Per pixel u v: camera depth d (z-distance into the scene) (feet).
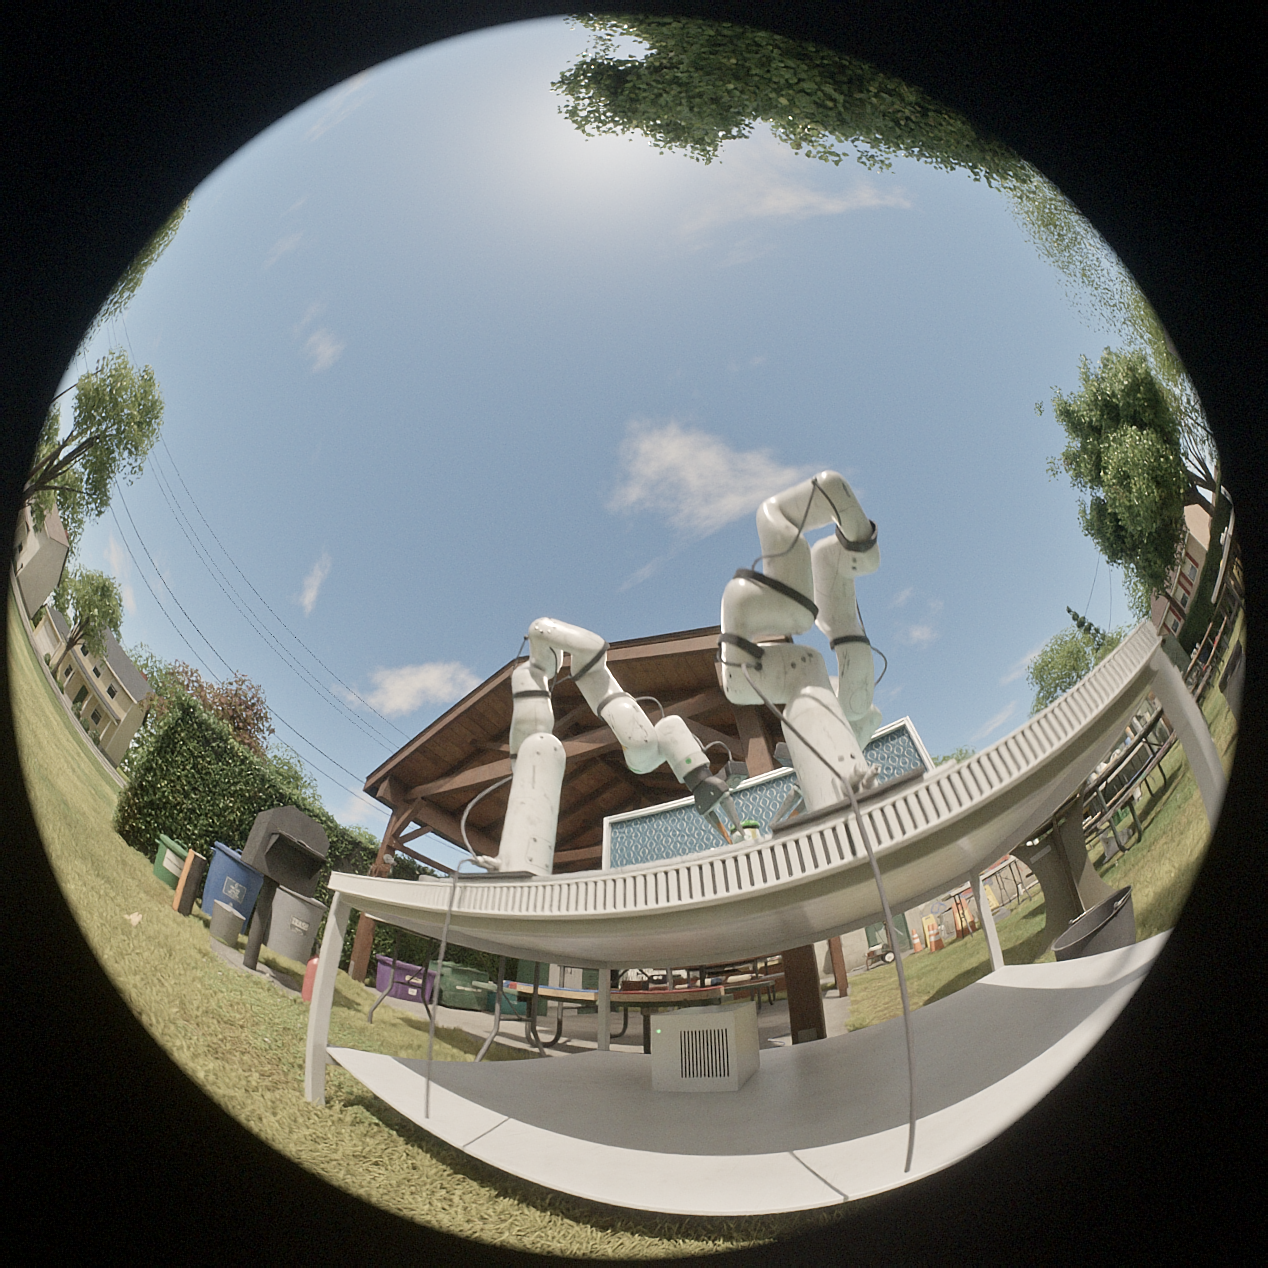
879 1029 1.795
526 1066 2.041
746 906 1.014
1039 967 0.839
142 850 2.657
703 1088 1.454
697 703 8.412
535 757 2.238
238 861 4.982
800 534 1.851
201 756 6.137
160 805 3.954
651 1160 0.498
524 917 1.256
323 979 1.340
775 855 1.001
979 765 0.791
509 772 10.001
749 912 0.994
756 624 1.810
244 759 7.676
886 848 0.823
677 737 2.490
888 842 0.823
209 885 3.924
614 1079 1.870
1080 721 0.584
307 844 4.612
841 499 1.704
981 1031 0.628
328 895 8.204
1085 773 0.924
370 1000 4.914
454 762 12.977
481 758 13.287
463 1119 0.703
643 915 1.151
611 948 2.625
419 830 11.858
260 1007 1.339
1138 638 0.464
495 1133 0.634
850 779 1.149
